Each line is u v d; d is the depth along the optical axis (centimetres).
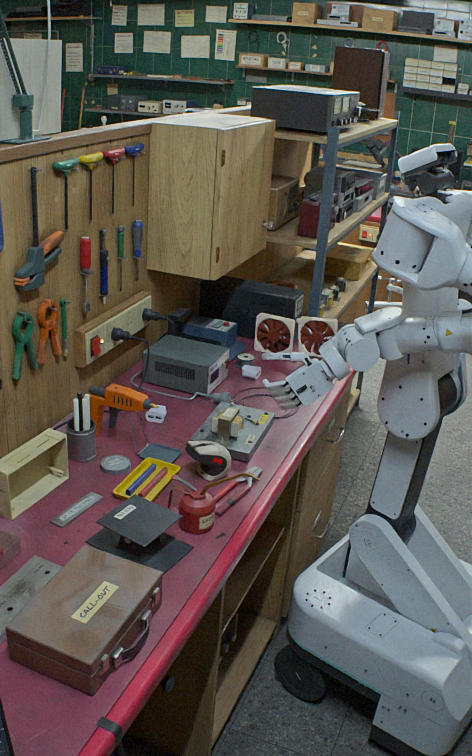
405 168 156.1
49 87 152.4
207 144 185.9
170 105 661.2
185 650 168.7
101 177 174.3
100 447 171.9
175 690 176.5
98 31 691.2
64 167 155.8
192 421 186.0
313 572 206.2
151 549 138.4
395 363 168.4
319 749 192.4
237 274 281.0
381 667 180.4
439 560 196.8
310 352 227.4
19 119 146.0
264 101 230.6
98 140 167.9
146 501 142.3
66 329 173.7
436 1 559.3
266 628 225.1
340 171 274.5
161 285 220.2
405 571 186.4
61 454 157.2
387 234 142.4
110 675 109.9
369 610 192.5
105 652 106.5
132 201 191.5
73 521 145.3
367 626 186.9
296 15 587.1
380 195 324.2
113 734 100.1
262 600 226.6
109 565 122.8
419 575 185.1
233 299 235.1
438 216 140.4
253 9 616.3
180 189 194.1
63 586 117.2
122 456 166.8
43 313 162.0
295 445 178.0
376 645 181.0
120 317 193.1
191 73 672.3
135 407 165.1
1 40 132.0
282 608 228.5
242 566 194.4
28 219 151.4
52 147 151.8
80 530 142.9
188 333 227.9
